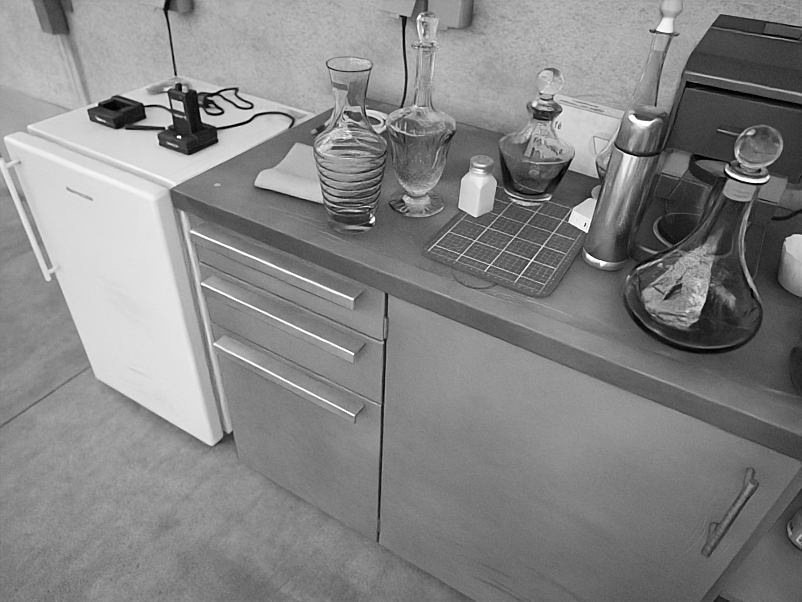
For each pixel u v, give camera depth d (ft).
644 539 3.107
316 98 5.280
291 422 4.379
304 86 5.279
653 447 2.757
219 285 3.808
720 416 2.437
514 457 3.299
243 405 4.629
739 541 2.785
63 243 4.903
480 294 2.898
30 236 4.834
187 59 5.847
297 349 3.840
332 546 4.963
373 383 3.609
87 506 5.146
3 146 8.647
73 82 7.000
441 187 3.745
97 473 5.406
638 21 3.683
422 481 3.898
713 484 2.690
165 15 5.372
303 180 3.512
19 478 5.330
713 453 2.602
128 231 4.273
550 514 3.397
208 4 5.355
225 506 5.206
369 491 4.317
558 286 2.979
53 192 4.542
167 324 4.705
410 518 4.223
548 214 3.511
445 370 3.219
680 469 2.742
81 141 4.477
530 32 4.048
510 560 3.849
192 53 5.770
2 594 4.542
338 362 3.683
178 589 4.631
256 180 3.591
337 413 3.783
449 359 3.157
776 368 2.582
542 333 2.695
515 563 3.838
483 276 2.992
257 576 4.738
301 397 4.123
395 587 4.720
